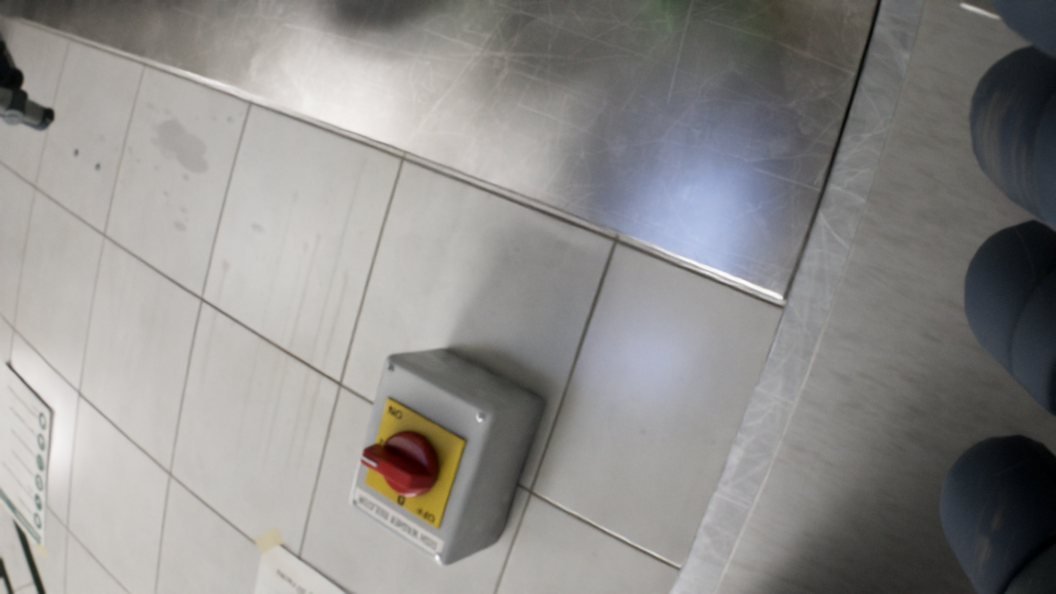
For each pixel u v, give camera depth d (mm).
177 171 891
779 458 510
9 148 1095
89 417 990
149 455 930
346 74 710
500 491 673
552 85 621
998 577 73
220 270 858
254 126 832
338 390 786
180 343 892
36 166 1050
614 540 661
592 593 671
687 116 575
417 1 676
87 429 994
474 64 651
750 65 554
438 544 645
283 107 746
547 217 682
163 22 832
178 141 891
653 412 645
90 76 983
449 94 662
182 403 895
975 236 453
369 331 766
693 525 631
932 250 466
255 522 845
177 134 891
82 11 916
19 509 1108
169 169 898
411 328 745
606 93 602
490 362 709
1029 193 62
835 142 530
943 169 461
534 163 629
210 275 865
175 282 896
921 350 470
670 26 579
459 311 722
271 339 824
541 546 691
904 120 471
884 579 479
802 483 504
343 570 791
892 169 475
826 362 497
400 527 661
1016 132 61
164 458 915
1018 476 77
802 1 535
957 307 459
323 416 795
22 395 1076
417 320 742
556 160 621
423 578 747
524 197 635
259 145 829
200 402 879
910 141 470
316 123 793
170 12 827
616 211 601
